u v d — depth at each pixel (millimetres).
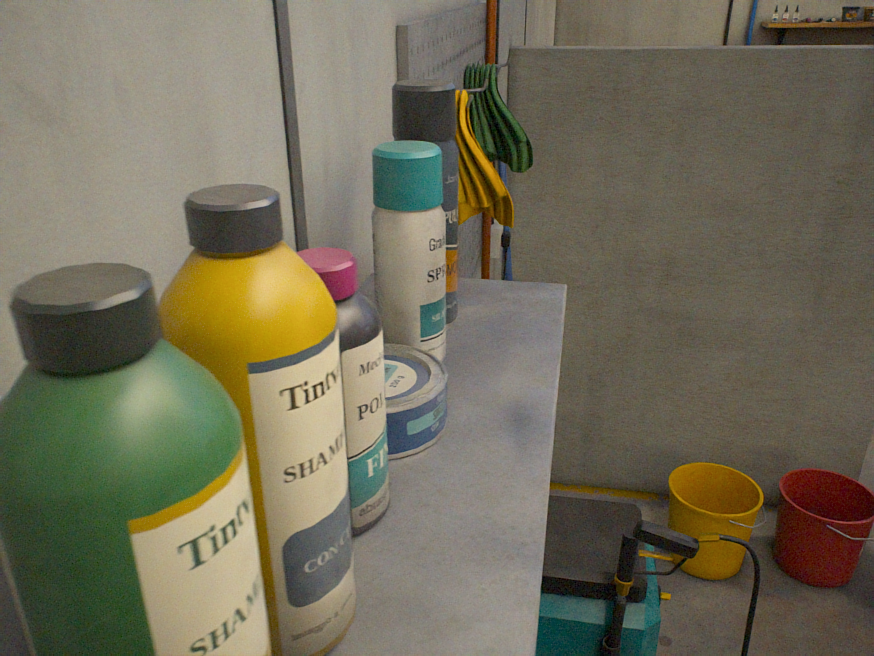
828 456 2770
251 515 282
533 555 484
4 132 337
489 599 451
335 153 784
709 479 2671
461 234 1575
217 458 249
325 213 766
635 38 5131
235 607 273
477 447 595
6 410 237
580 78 2384
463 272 1643
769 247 2497
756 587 1598
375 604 448
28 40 348
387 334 693
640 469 2934
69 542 230
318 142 731
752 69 2289
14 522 231
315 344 340
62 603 240
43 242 365
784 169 2389
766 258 2513
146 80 440
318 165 735
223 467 252
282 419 340
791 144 2356
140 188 441
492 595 454
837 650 2289
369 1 866
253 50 577
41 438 227
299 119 678
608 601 1787
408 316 678
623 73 2356
